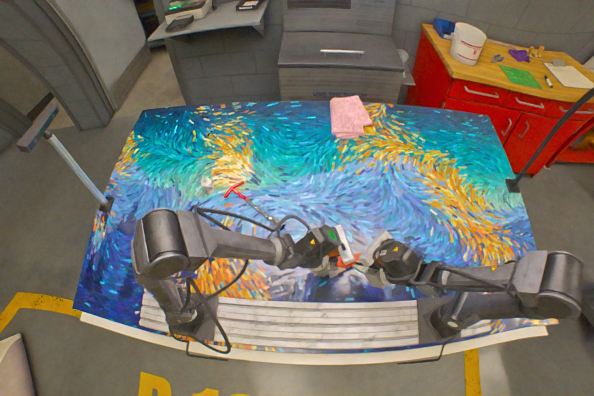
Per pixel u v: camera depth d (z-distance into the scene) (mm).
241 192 960
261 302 728
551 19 1383
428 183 963
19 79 2506
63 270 1627
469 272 467
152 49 3255
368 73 1317
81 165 2180
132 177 1009
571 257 312
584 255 1584
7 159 2300
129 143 1110
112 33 2162
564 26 1412
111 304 742
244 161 1029
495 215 885
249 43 1817
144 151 1078
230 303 726
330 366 1370
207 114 1174
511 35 1502
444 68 1375
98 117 2316
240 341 671
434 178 974
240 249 476
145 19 2807
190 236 402
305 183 973
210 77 2057
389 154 1033
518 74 1309
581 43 1493
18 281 1571
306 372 1355
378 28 1427
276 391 1294
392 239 605
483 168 996
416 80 1860
